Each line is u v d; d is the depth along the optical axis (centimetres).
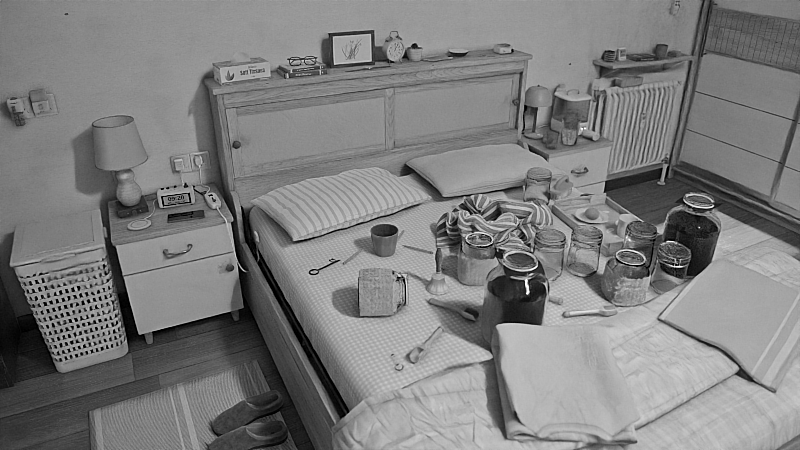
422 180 282.1
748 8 345.5
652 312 164.0
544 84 338.3
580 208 252.5
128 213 238.6
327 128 266.1
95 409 216.1
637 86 359.6
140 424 209.7
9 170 229.9
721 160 385.2
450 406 132.7
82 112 234.0
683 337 155.2
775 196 352.5
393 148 286.3
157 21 232.9
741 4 349.0
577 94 331.3
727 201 387.3
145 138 249.9
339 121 267.4
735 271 179.3
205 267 244.4
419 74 275.2
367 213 234.5
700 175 402.4
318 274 205.5
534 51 325.2
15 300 252.0
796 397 143.2
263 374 236.0
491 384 138.5
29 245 216.5
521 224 219.5
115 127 221.0
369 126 275.6
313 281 201.9
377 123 276.8
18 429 206.7
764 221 361.0
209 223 236.1
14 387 226.2
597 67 351.6
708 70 379.8
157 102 246.0
